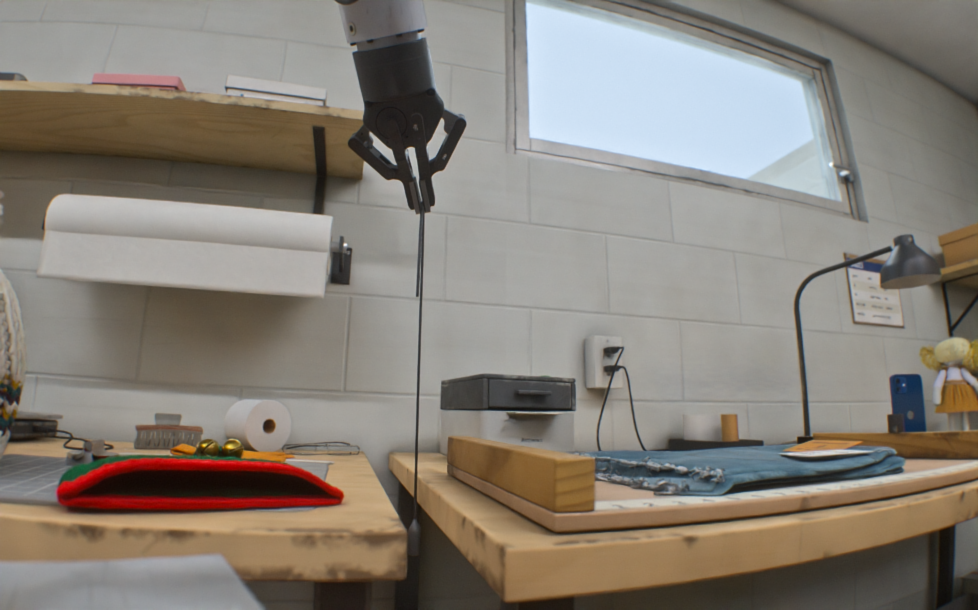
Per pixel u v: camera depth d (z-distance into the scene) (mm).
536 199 1183
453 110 1180
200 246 825
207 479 437
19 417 675
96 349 900
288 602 894
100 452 500
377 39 427
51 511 285
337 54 1139
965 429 1188
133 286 939
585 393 1115
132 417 894
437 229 1110
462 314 1085
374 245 1069
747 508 340
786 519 334
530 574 277
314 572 296
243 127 882
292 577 292
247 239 841
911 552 1270
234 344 964
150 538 278
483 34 1246
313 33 1136
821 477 421
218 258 829
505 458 409
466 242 1120
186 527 286
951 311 1514
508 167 1183
